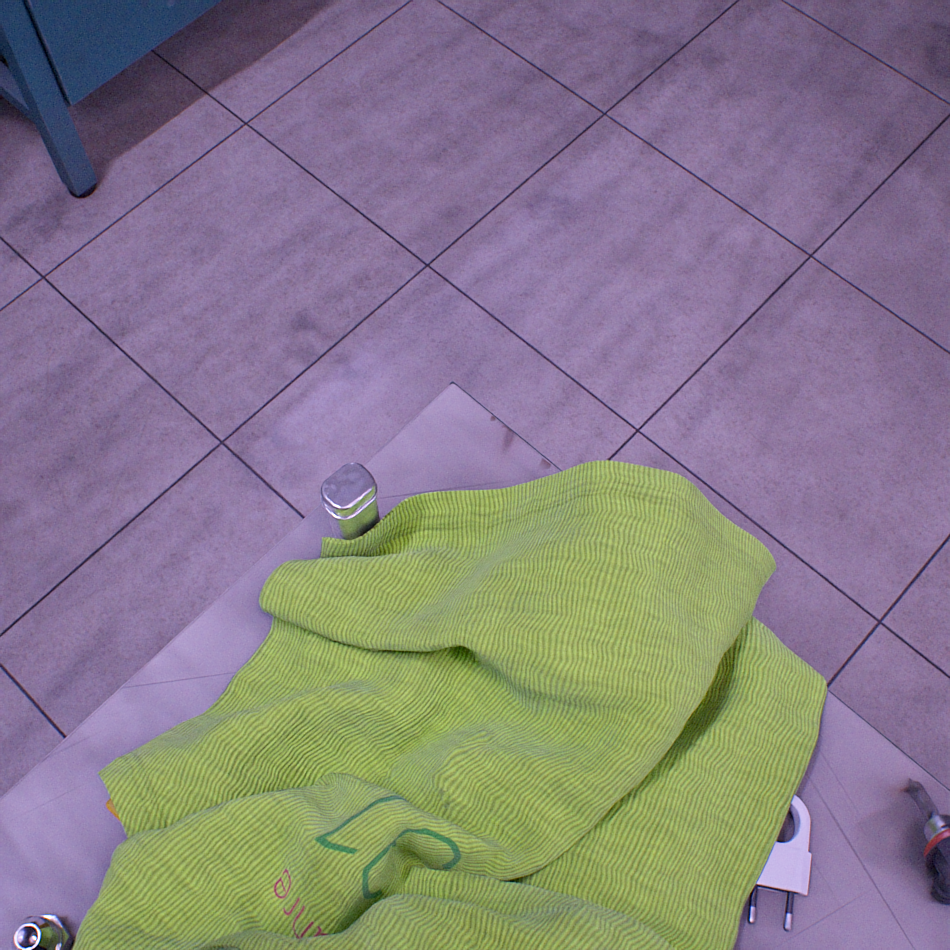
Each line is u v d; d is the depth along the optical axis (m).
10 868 0.607
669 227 1.777
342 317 1.709
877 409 1.640
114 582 1.531
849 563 1.540
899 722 1.448
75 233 1.777
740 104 1.884
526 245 1.763
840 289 1.728
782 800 0.604
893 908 0.597
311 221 1.784
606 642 0.574
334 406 1.644
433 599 0.626
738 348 1.684
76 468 1.604
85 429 1.630
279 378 1.664
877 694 1.463
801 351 1.681
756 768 0.610
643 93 1.895
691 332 1.696
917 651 1.489
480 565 0.638
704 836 0.586
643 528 0.602
